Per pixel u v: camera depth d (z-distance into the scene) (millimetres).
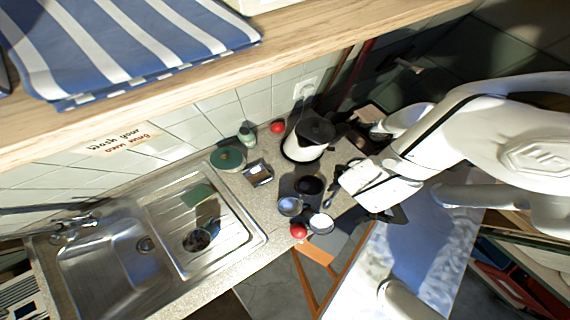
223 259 496
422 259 526
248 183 588
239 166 535
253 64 121
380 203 252
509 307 1172
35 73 92
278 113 624
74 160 329
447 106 167
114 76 93
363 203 278
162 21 121
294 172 614
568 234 315
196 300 458
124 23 119
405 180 220
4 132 90
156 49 104
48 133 92
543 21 583
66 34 111
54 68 96
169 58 102
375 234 546
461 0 191
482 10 664
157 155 468
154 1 129
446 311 478
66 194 421
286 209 556
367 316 464
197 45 109
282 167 618
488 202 457
